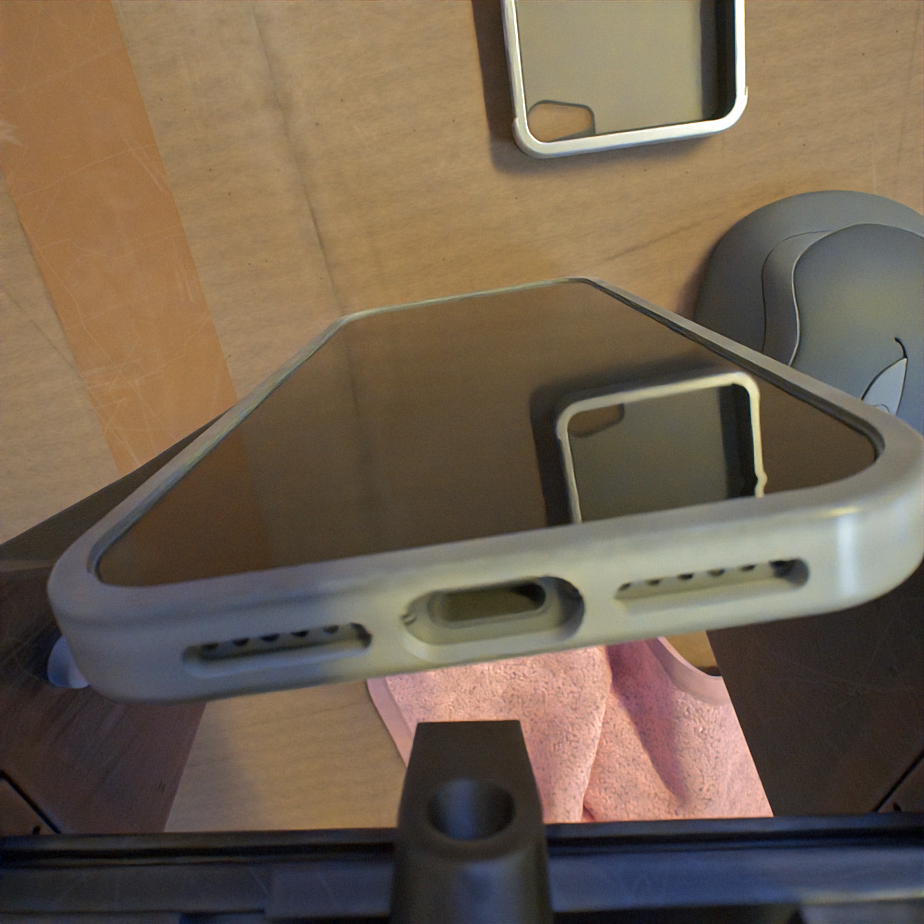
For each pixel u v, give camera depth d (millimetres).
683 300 189
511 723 58
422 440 69
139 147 174
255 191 179
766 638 86
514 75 161
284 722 233
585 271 185
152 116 173
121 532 58
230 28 167
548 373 88
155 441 199
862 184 180
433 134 175
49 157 174
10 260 184
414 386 93
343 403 90
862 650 68
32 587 62
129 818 80
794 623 80
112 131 173
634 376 80
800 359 155
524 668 221
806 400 62
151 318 188
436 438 69
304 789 242
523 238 183
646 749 208
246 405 95
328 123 174
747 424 59
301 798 243
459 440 67
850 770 72
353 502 56
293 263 185
